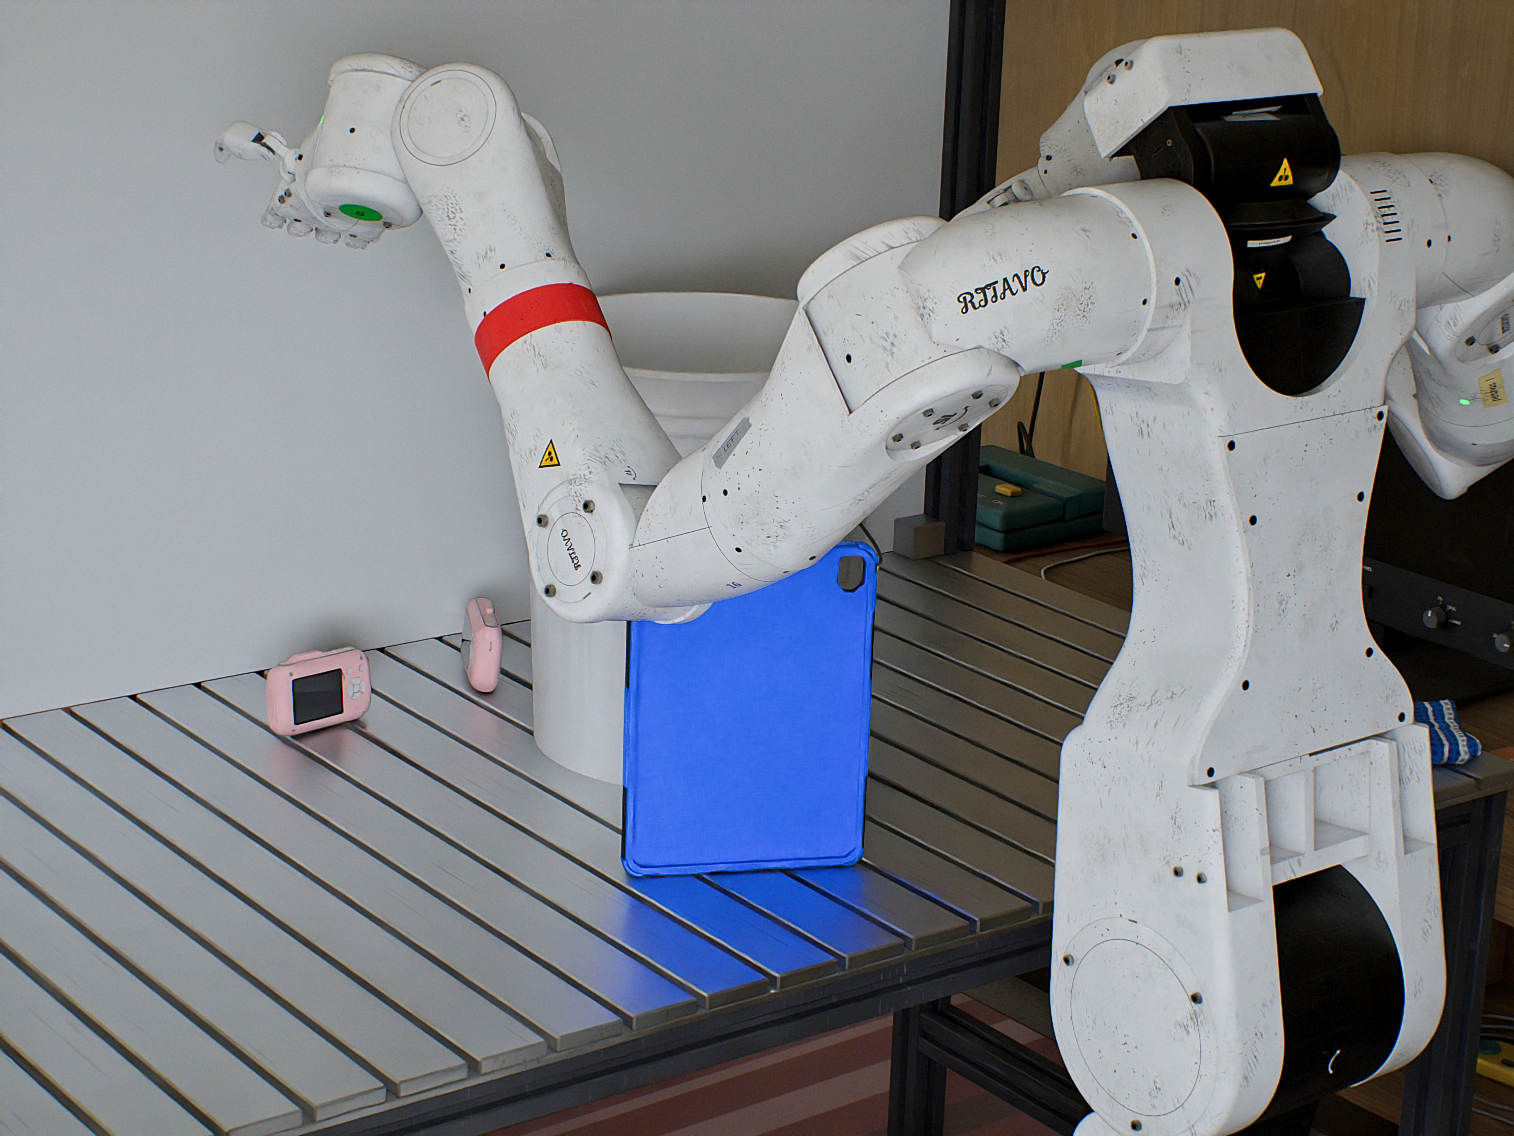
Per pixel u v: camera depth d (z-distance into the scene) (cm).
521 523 294.7
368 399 281.1
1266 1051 183.3
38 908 230.1
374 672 282.3
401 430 284.1
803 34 299.6
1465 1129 279.4
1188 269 174.3
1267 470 180.7
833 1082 367.2
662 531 181.3
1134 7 408.8
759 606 235.6
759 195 301.4
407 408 283.8
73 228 259.8
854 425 170.5
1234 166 179.2
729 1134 354.0
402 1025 213.5
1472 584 344.3
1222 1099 182.8
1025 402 437.1
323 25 268.8
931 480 322.7
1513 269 194.4
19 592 265.5
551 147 203.7
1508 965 377.8
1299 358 182.3
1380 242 184.0
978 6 306.4
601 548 184.9
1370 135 381.3
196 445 271.9
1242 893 183.8
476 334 195.1
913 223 170.5
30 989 217.0
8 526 263.3
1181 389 177.2
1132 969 186.8
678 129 293.7
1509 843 324.2
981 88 309.3
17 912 229.3
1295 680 184.7
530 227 195.0
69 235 259.8
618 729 256.1
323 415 278.8
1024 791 259.4
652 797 238.4
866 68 305.2
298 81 268.7
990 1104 363.2
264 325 272.9
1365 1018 188.7
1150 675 185.6
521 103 282.7
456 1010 216.0
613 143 289.8
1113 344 173.6
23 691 268.1
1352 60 381.7
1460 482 221.9
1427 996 192.1
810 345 172.0
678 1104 360.5
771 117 299.8
